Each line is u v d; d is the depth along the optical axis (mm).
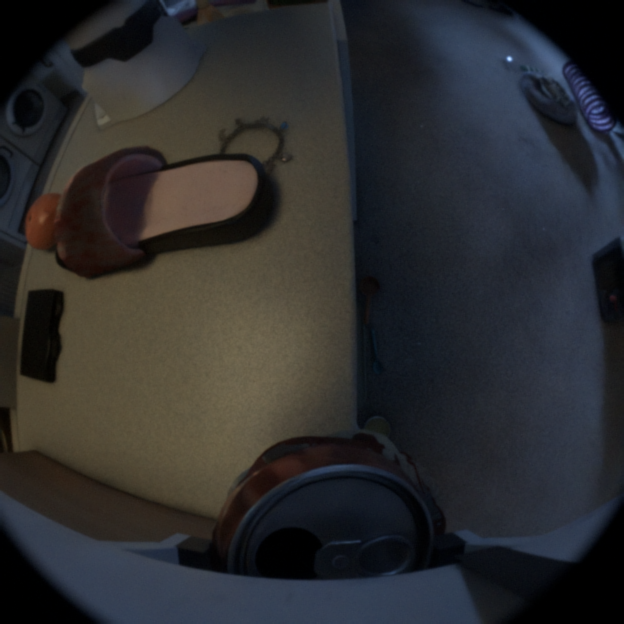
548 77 1076
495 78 1300
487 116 1255
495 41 1370
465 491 992
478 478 994
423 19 1473
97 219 217
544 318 1060
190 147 303
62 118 1774
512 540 59
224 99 312
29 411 278
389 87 1356
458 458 1023
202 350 259
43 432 270
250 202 240
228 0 490
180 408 253
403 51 1408
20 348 296
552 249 1099
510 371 1050
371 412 1104
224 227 241
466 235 1167
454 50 1376
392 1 1560
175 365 260
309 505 74
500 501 956
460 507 981
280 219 270
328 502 75
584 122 1173
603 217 1073
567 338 1027
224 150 293
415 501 79
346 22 1529
